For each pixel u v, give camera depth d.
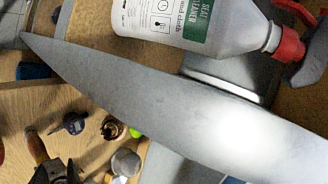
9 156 0.089
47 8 0.187
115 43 0.163
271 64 0.352
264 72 0.367
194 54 0.457
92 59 0.075
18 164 0.104
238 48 0.097
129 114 0.067
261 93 0.379
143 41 0.217
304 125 0.161
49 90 0.155
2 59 0.271
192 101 0.053
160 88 0.058
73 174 0.071
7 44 0.352
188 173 0.524
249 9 0.079
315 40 0.061
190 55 0.463
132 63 0.062
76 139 0.236
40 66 0.461
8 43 0.356
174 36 0.114
